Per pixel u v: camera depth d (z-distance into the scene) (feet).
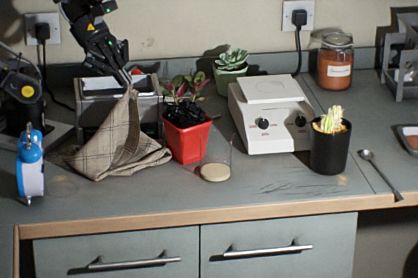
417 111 7.739
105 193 6.546
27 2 7.716
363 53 8.417
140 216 6.307
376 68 8.498
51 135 7.165
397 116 7.653
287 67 8.349
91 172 6.701
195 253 6.696
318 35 8.315
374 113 7.696
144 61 8.084
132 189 6.598
